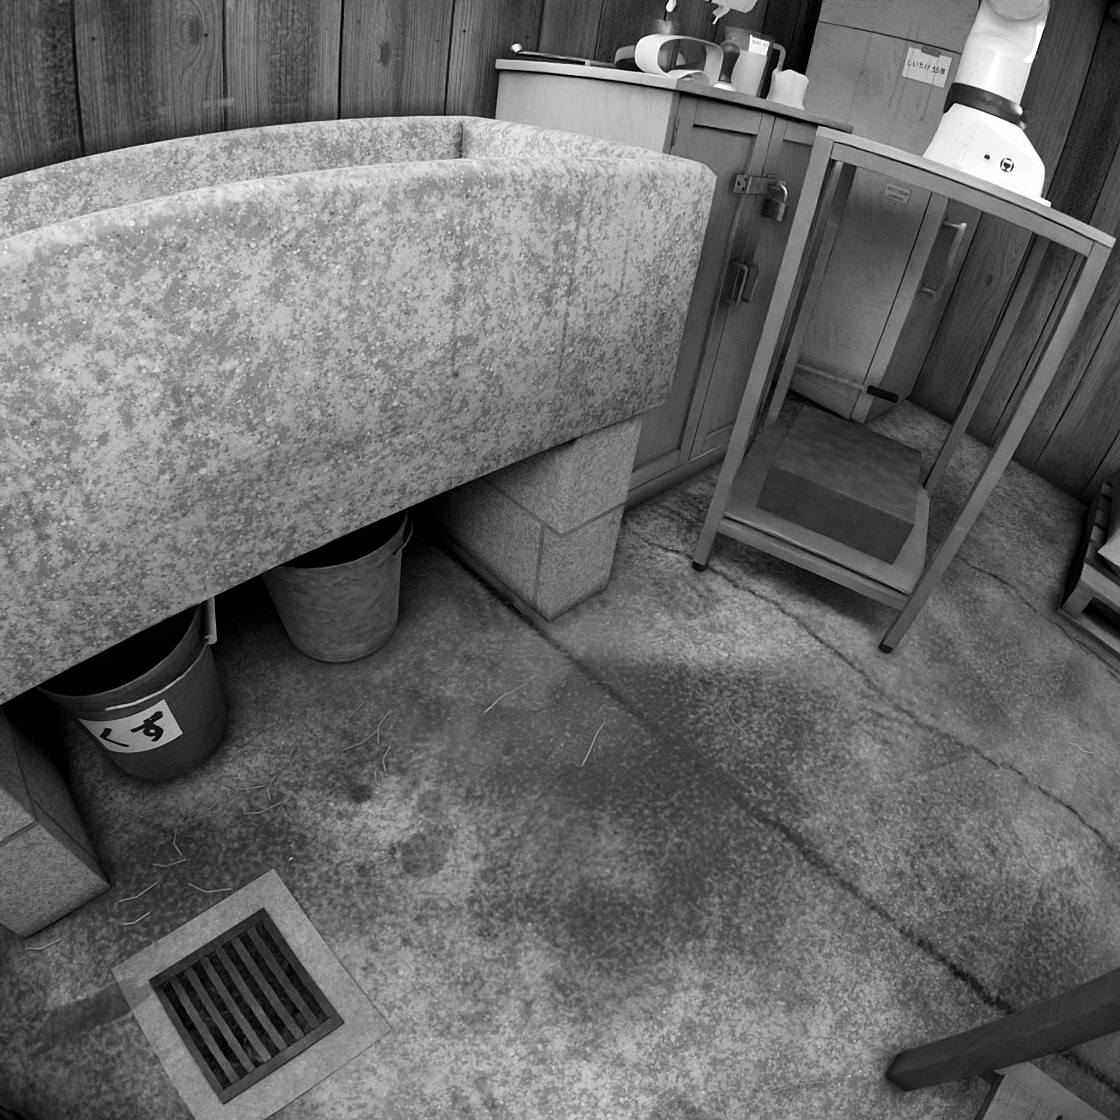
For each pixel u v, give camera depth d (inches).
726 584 49.86
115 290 13.36
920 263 58.86
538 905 29.91
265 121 29.20
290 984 24.68
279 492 21.26
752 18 48.63
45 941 22.70
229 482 19.48
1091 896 31.85
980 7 26.64
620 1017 26.13
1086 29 45.01
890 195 57.44
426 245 19.78
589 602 46.39
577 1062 24.31
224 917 26.36
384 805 32.74
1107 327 61.40
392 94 33.52
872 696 43.06
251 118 28.50
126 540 17.54
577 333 27.87
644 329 31.18
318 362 19.51
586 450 35.81
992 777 38.65
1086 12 43.80
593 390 31.15
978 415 78.76
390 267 19.33
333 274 18.01
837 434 50.63
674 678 42.19
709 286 44.01
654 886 31.43
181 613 32.91
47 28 17.51
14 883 20.62
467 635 42.54
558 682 40.71
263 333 17.46
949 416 81.97
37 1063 18.25
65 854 22.46
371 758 34.71
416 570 46.39
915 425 79.02
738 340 51.53
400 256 19.34
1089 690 46.10
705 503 57.64
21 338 12.04
